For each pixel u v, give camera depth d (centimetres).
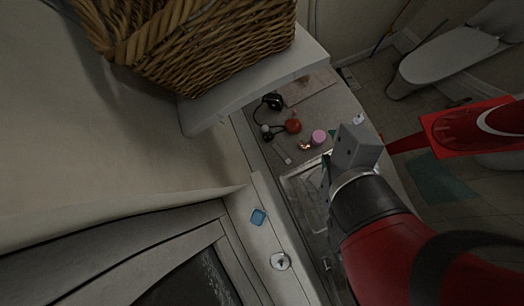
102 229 14.1
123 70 14.3
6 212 6.5
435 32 124.9
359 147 14.4
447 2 118.0
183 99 22.5
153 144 15.1
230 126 49.7
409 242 7.7
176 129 20.8
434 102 133.3
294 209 71.9
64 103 9.1
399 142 84.4
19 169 7.0
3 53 8.9
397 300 6.6
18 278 11.3
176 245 21.9
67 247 12.5
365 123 68.8
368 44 138.0
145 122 14.9
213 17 10.6
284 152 77.1
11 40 9.4
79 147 8.5
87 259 12.9
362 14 101.1
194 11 9.4
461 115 52.9
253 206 42.8
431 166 126.2
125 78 14.0
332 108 73.9
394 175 61.9
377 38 134.3
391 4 106.4
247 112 84.9
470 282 5.4
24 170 7.1
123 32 13.7
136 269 15.1
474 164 120.5
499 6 96.8
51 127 8.2
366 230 10.2
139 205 13.9
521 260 111.3
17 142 7.4
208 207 36.8
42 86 9.0
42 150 7.6
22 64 9.0
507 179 116.5
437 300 5.2
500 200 115.5
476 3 110.8
